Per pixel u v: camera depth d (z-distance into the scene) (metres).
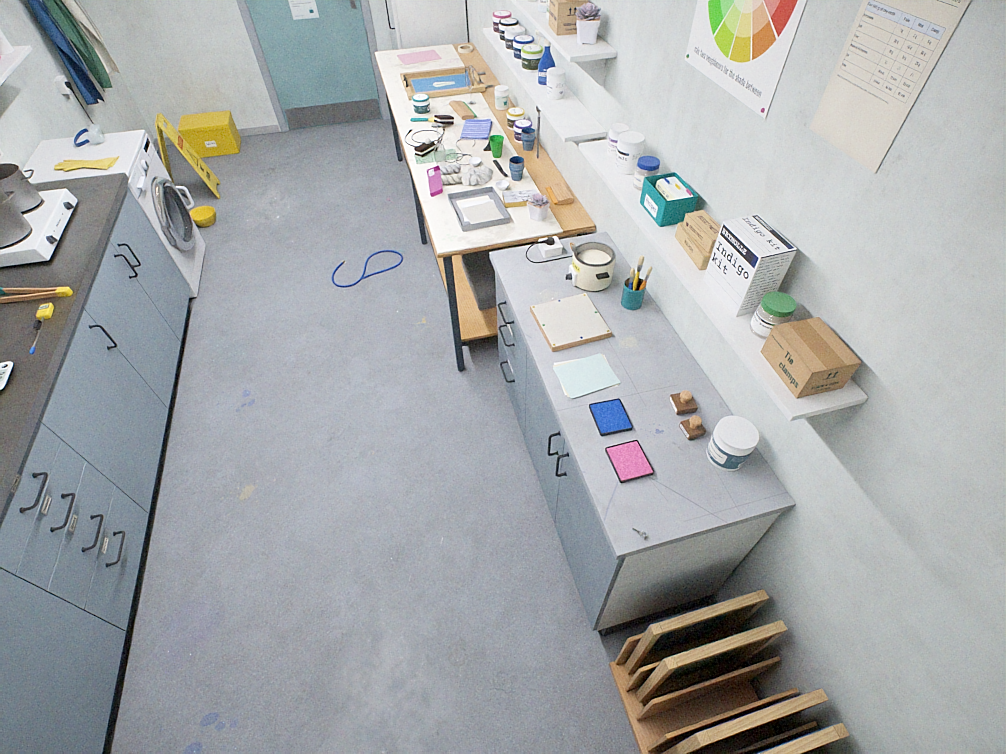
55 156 3.009
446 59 3.968
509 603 2.210
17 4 3.253
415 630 2.143
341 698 1.990
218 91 4.714
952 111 0.913
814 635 1.583
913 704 1.275
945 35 0.896
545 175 2.842
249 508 2.501
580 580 2.034
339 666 2.060
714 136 1.540
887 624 1.298
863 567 1.333
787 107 1.256
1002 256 0.885
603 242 2.371
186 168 4.625
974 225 0.916
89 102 3.649
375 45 4.775
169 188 3.339
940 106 0.930
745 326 1.353
